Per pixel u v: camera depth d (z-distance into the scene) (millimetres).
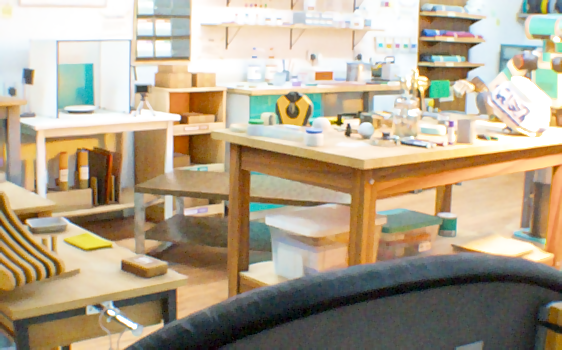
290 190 4289
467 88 4119
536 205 4256
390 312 1257
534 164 3575
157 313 1738
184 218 4790
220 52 5819
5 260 1487
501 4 7991
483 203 6205
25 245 1563
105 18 5176
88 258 1817
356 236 2881
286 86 5584
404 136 3184
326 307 1170
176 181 4454
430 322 1314
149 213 5359
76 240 1937
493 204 6174
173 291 1704
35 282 1600
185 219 4765
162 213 5229
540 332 1459
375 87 5977
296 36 6268
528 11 8028
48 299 1525
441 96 7323
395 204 6104
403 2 7014
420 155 2927
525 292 1442
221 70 5852
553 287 1473
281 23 5936
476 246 3856
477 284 1359
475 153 3151
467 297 1352
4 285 1453
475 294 1362
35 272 1514
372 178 2850
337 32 6546
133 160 5480
